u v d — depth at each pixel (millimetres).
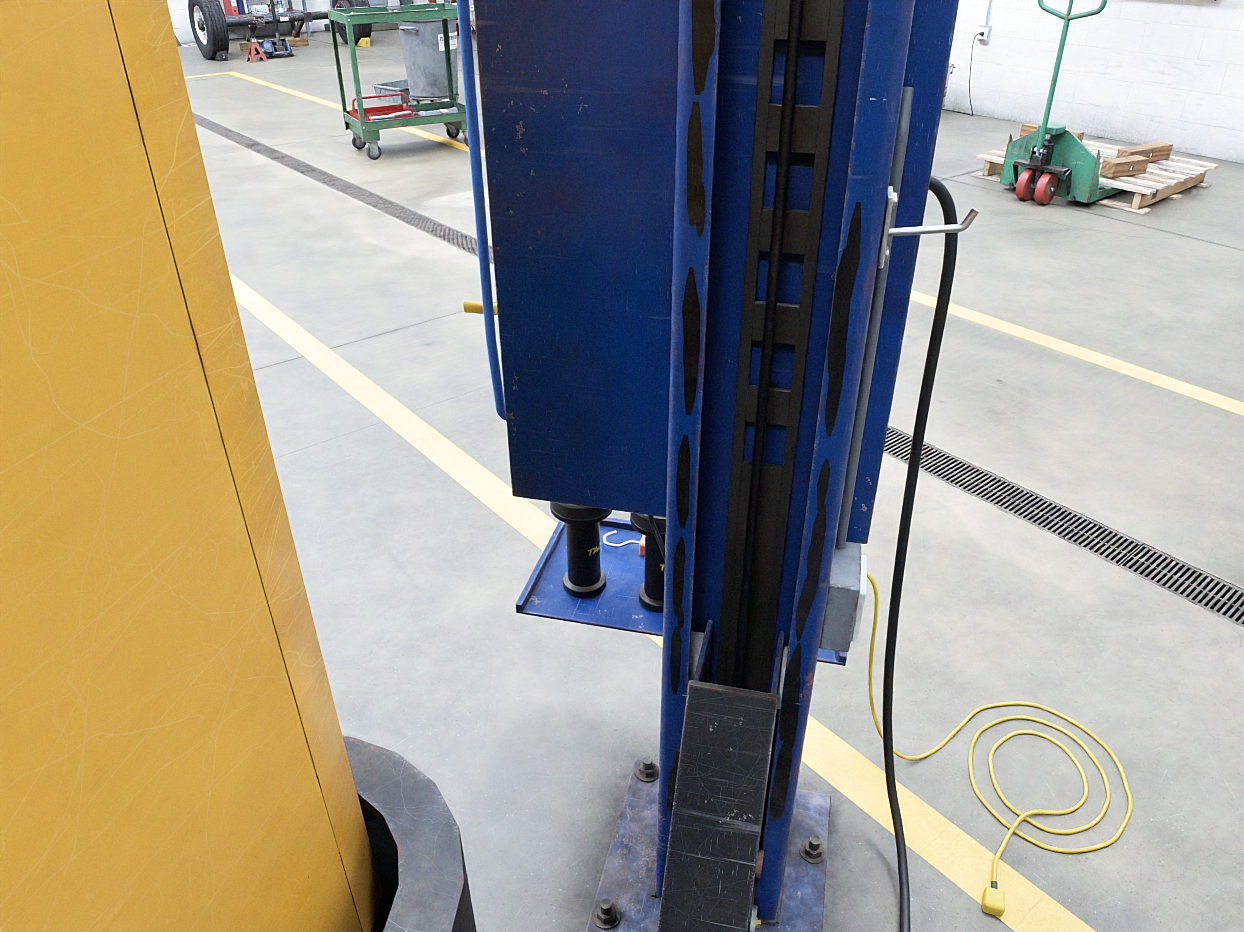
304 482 2567
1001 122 7089
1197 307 3730
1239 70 5835
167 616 381
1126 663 1944
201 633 404
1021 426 2849
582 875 1517
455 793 1660
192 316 374
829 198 984
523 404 1227
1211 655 1962
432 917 554
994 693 1871
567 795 1657
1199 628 2038
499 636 2023
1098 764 1702
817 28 880
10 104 277
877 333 1023
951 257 1115
